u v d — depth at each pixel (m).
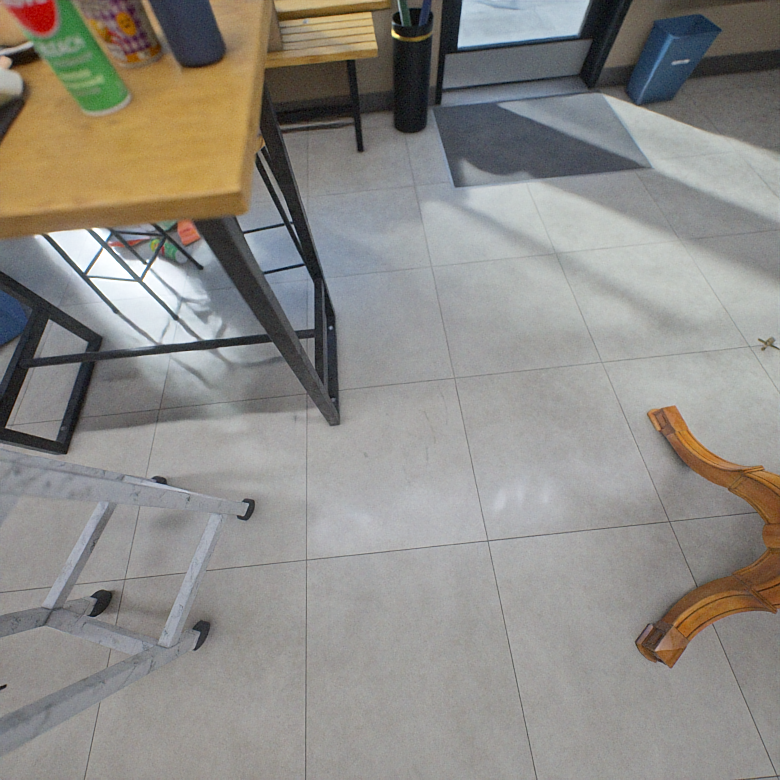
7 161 0.395
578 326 1.369
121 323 1.481
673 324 1.352
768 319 1.342
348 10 1.671
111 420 1.286
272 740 0.879
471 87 2.144
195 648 0.929
